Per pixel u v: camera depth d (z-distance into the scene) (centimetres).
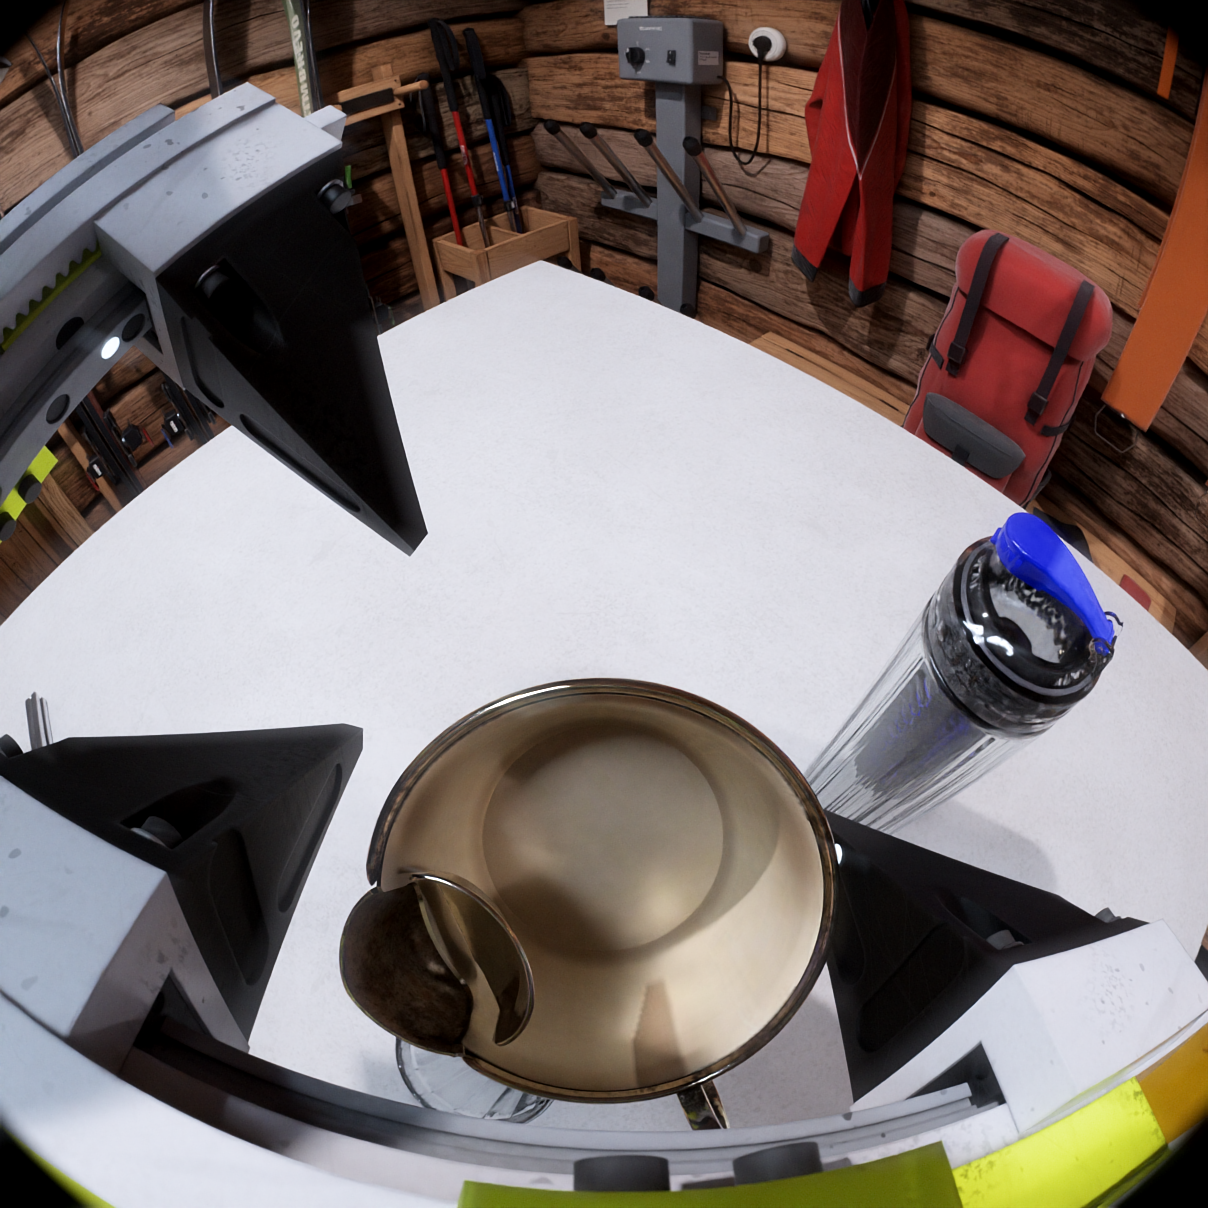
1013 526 14.8
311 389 8.2
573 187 151.7
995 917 6.0
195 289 6.6
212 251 6.6
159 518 52.7
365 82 101.2
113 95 58.3
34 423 6.0
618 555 45.8
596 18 98.8
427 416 57.7
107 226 5.5
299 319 7.9
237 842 5.4
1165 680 35.0
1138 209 50.4
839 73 68.6
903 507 47.5
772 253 121.4
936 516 46.8
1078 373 62.6
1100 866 27.7
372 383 9.0
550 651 41.2
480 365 62.6
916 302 101.3
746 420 54.7
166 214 6.0
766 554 45.2
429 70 109.9
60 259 5.2
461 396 59.3
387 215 135.3
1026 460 75.5
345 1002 27.2
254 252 7.1
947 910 6.3
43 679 41.0
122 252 5.8
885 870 7.8
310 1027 26.0
